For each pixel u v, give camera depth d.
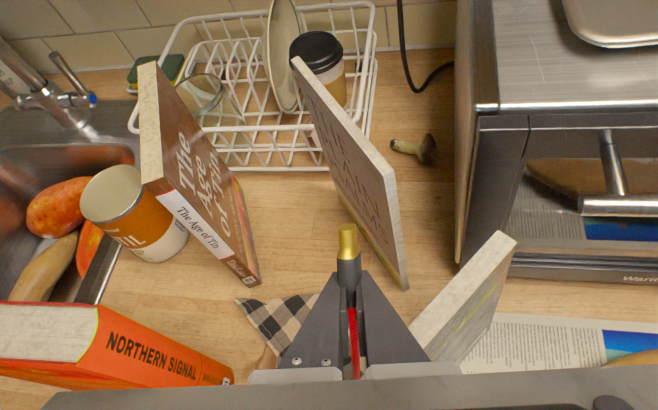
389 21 0.620
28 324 0.274
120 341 0.278
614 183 0.229
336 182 0.483
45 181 0.786
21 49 0.768
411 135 0.567
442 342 0.269
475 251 0.383
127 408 0.080
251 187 0.572
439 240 0.482
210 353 0.463
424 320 0.245
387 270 0.475
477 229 0.348
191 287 0.510
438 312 0.245
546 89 0.248
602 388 0.077
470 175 0.303
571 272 0.395
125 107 0.708
